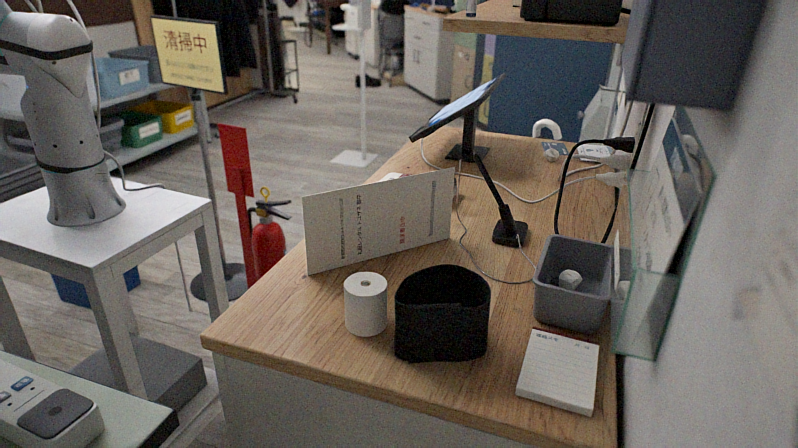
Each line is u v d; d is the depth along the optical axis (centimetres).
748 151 31.2
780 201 25.0
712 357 30.8
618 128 138.9
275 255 196.5
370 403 57.6
